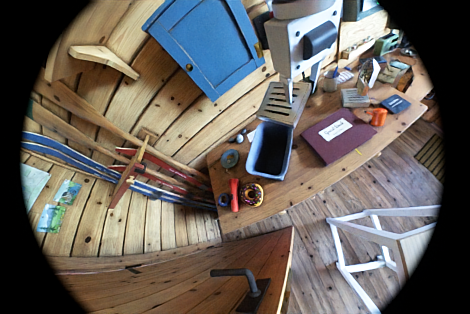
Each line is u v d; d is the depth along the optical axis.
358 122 0.279
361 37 0.306
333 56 0.403
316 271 0.631
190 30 0.206
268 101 0.233
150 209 0.772
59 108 0.214
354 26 0.266
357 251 0.534
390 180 0.564
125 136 0.389
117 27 0.164
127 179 0.338
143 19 0.179
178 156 0.672
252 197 0.425
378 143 0.238
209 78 0.326
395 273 0.298
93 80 0.230
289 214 0.973
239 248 0.680
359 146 0.274
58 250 0.195
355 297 0.379
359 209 0.651
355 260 0.513
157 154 0.512
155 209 0.810
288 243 0.442
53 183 0.289
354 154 0.277
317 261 0.666
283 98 0.209
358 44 0.328
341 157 0.300
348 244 0.596
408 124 0.183
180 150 0.640
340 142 0.298
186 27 0.198
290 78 0.129
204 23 0.202
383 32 0.264
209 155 0.695
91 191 0.469
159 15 0.154
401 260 0.103
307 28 0.074
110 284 0.203
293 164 0.389
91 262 0.285
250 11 0.243
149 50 0.250
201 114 0.505
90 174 0.492
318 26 0.072
